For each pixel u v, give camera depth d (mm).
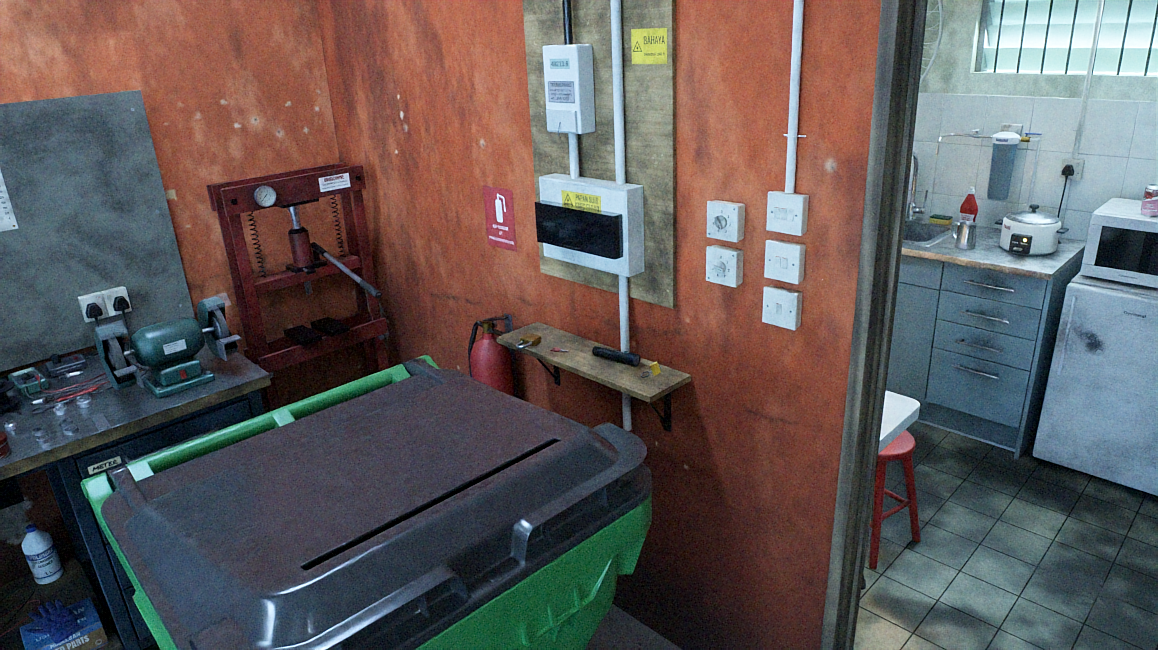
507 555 1189
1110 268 2882
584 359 2118
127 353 2165
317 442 1484
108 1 2365
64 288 2431
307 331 2871
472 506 1161
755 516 1974
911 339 3467
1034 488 3062
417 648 1050
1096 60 3170
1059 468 3186
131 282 2573
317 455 1421
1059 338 2996
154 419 2107
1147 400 2827
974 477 3160
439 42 2357
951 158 3629
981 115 3475
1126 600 2442
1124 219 2800
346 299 3231
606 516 1281
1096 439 3000
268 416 1686
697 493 2109
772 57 1560
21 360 2389
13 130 2234
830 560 1821
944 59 3524
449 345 2853
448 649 1089
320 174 2690
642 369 2038
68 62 2328
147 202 2551
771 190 1656
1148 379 2805
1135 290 2813
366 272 2937
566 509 1214
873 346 1614
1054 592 2501
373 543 1077
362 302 3068
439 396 1644
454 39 2298
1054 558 2659
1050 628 2353
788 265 1646
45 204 2339
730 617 2159
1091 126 3168
